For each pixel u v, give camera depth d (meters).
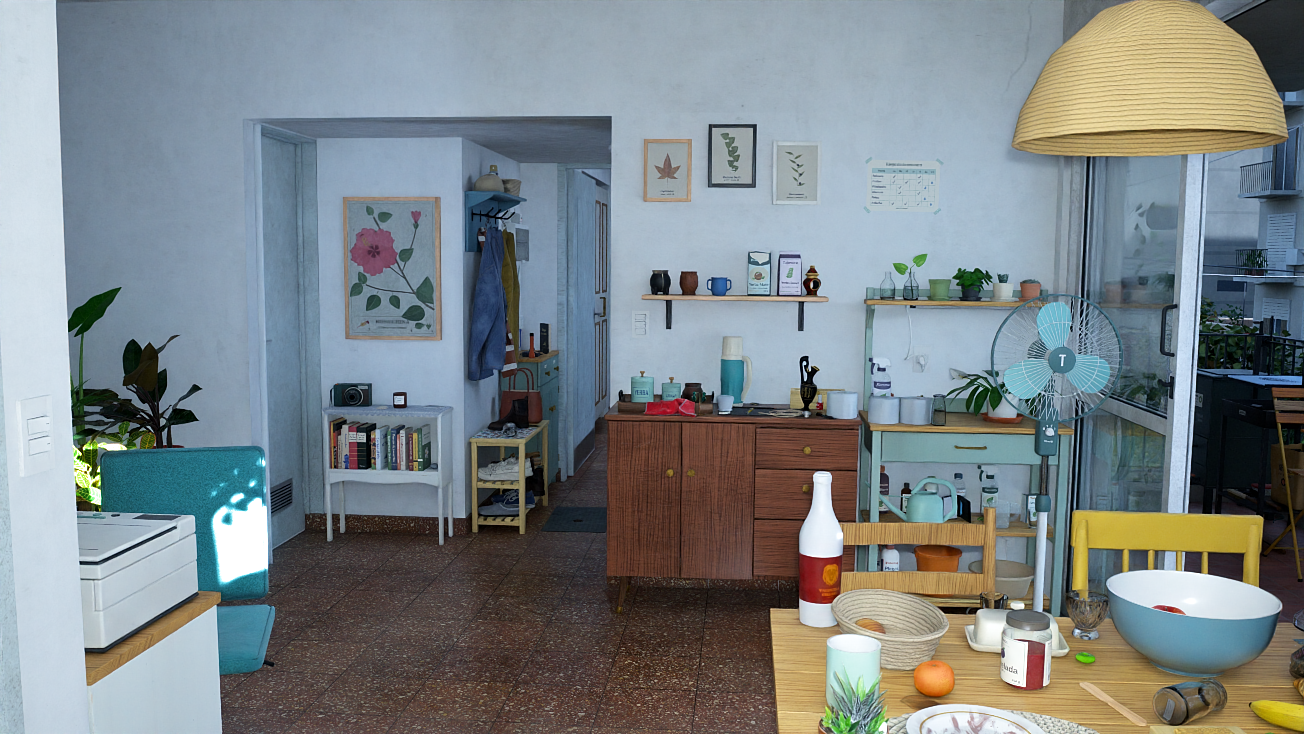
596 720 3.275
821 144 4.369
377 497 5.503
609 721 3.269
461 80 4.498
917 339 4.444
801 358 4.303
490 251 5.404
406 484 5.483
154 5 4.578
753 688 3.533
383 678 3.584
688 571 4.185
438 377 5.412
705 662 3.761
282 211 5.198
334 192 5.362
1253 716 1.559
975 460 4.058
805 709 1.587
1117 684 1.683
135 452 2.862
